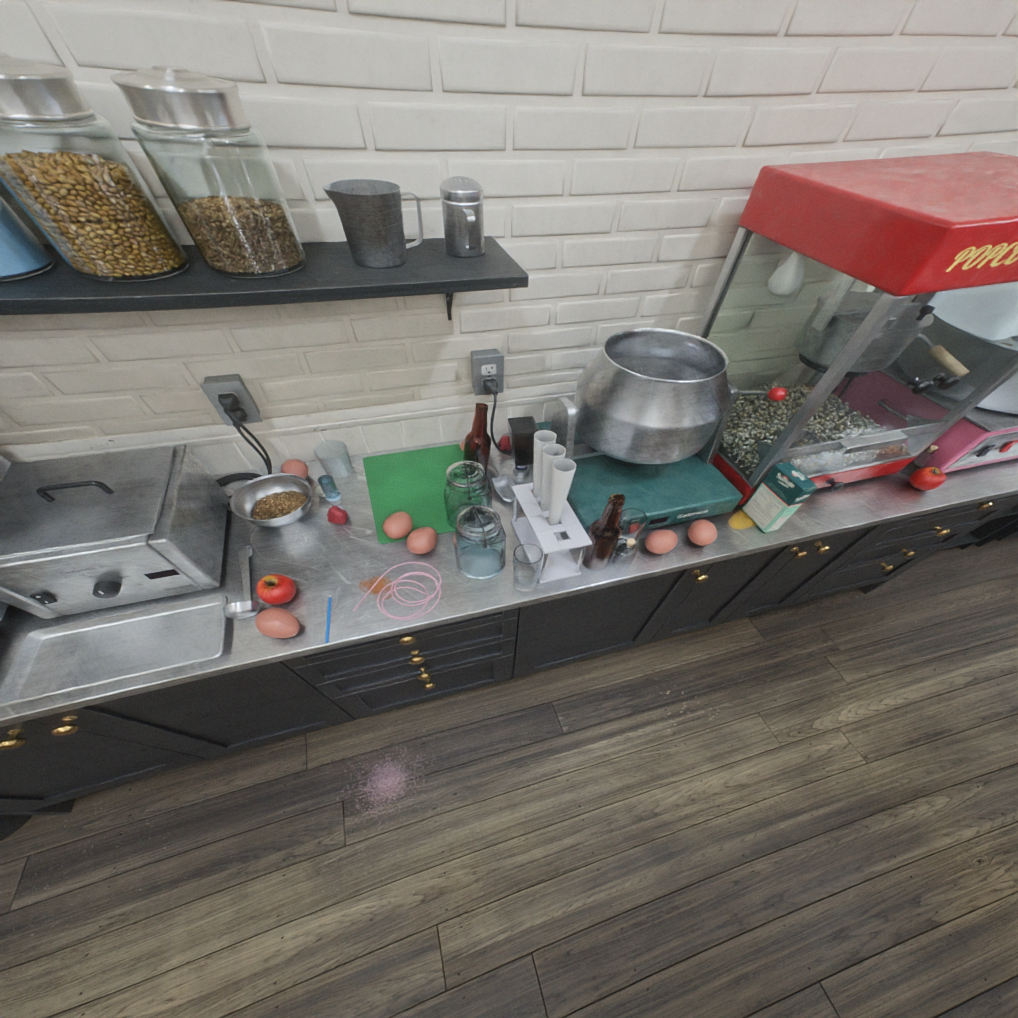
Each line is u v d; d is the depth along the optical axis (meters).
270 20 0.600
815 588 1.664
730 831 1.385
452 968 1.170
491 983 1.156
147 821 1.350
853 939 1.246
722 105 0.803
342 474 1.147
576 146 0.784
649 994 1.158
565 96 0.732
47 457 0.977
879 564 1.632
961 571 2.118
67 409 0.910
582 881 1.290
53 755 1.009
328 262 0.726
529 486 0.953
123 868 1.281
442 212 0.729
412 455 1.204
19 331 0.791
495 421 1.248
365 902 1.244
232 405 0.916
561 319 1.044
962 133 0.968
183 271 0.672
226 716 1.112
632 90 0.748
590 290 1.006
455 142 0.734
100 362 0.857
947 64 0.859
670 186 0.877
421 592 0.917
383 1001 1.132
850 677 1.738
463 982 1.156
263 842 1.322
